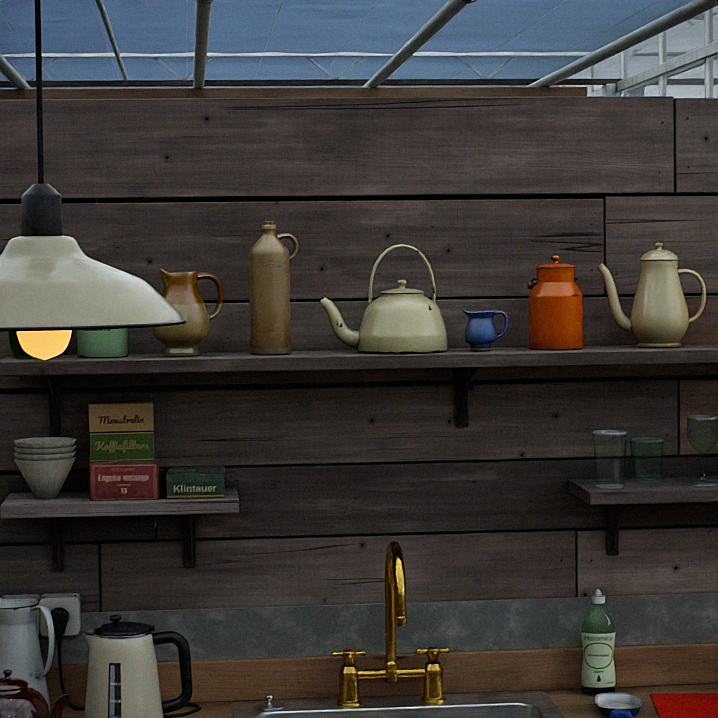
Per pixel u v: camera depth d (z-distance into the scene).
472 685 3.952
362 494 3.930
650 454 3.986
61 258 1.911
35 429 3.856
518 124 3.921
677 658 3.993
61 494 3.816
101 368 3.620
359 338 3.767
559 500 3.972
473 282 3.930
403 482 3.937
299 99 3.874
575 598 3.978
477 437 3.948
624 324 3.856
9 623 3.702
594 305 3.957
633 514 3.989
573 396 3.963
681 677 3.996
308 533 3.923
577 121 3.933
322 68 9.593
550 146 3.930
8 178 3.824
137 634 3.578
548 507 3.970
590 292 3.955
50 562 3.875
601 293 3.958
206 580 3.906
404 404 3.929
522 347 3.926
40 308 1.823
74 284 1.856
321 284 3.899
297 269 3.892
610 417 3.974
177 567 3.899
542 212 3.936
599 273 3.955
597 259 3.953
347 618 3.932
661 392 3.982
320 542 3.926
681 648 3.992
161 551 3.894
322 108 3.879
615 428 3.976
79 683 3.870
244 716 3.766
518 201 3.930
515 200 3.929
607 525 3.979
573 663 3.971
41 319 1.813
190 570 3.902
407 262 3.914
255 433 3.901
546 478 3.967
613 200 3.950
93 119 3.834
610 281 3.857
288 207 3.883
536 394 3.955
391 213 3.905
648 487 3.809
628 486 3.830
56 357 3.757
